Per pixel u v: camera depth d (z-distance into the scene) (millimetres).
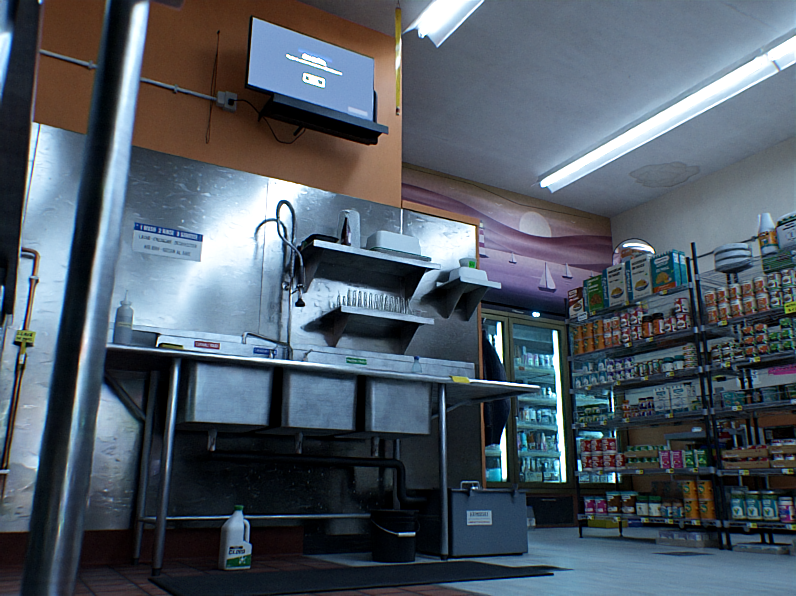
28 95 1012
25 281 3271
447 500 3468
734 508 4084
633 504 4771
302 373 3231
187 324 3611
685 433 6180
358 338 4106
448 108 5709
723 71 5152
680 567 3125
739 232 6477
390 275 4328
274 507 3614
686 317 4604
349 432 3508
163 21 3953
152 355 3001
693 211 6967
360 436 3657
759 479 5971
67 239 3411
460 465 4256
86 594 2231
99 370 590
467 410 4380
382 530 3289
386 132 4155
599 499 5017
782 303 4028
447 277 4552
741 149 6366
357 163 4403
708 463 4301
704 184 6896
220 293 3742
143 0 690
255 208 3967
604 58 5041
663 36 4795
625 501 4801
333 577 2627
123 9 671
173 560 3300
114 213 624
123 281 3499
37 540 537
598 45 4895
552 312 7160
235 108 4003
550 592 2326
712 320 4394
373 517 3330
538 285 7144
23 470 3086
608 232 7897
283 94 3916
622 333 5038
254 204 3970
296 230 4067
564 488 6738
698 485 4319
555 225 7484
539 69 5176
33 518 546
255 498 3576
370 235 4323
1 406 3101
